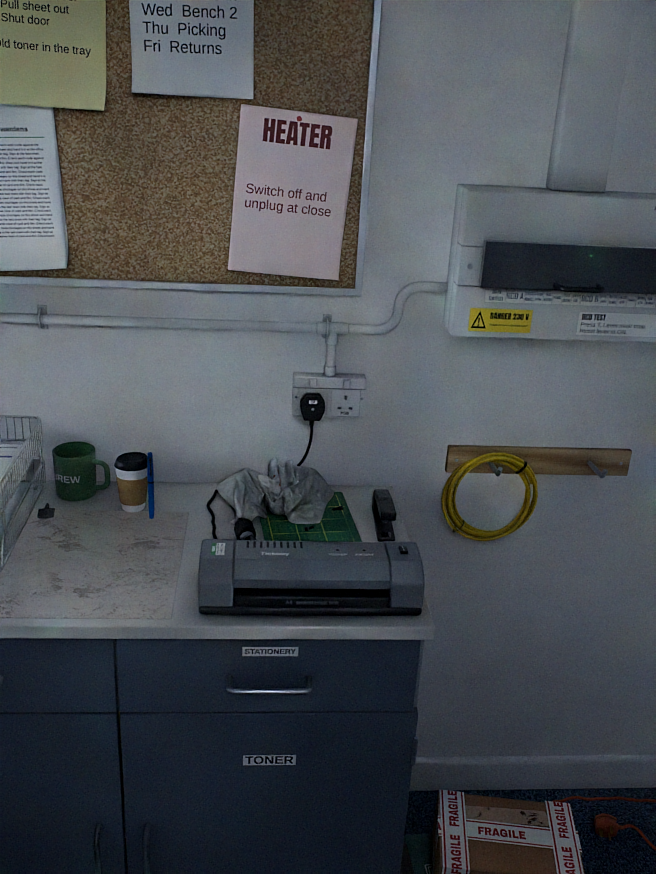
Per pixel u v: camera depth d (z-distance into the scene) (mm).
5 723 1432
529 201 1576
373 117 1578
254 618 1402
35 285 1673
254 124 1573
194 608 1418
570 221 1595
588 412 1856
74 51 1507
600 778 2248
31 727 1438
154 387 1769
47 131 1553
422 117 1601
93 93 1529
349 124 1583
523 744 2205
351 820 1567
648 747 2237
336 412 1783
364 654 1429
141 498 1690
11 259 1631
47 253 1632
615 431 1878
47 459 1815
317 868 1608
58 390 1758
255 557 1411
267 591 1403
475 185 1636
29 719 1432
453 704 2140
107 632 1367
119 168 1589
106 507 1714
